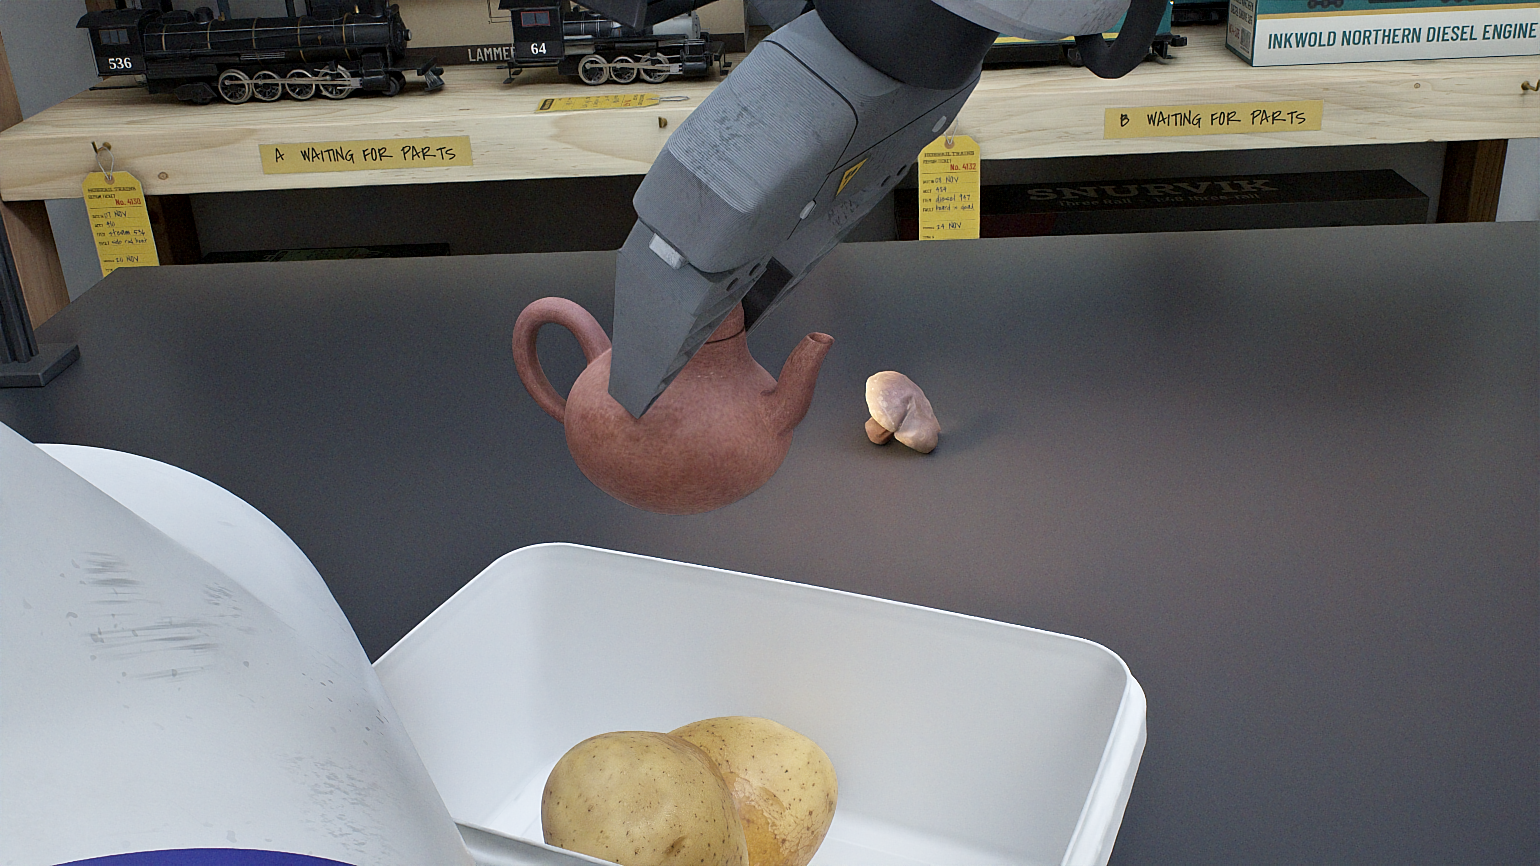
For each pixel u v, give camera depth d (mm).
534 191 1948
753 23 1853
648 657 628
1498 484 852
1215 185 1828
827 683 596
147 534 277
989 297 1167
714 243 362
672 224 364
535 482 912
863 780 605
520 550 621
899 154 433
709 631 611
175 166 1485
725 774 551
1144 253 1245
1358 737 650
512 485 909
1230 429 933
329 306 1220
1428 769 628
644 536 844
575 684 648
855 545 823
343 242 1981
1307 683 687
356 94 1587
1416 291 1136
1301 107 1443
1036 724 561
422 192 1951
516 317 1176
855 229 1963
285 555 345
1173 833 600
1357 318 1092
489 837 463
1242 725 661
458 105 1514
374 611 783
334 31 1534
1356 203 1750
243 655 271
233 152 1478
